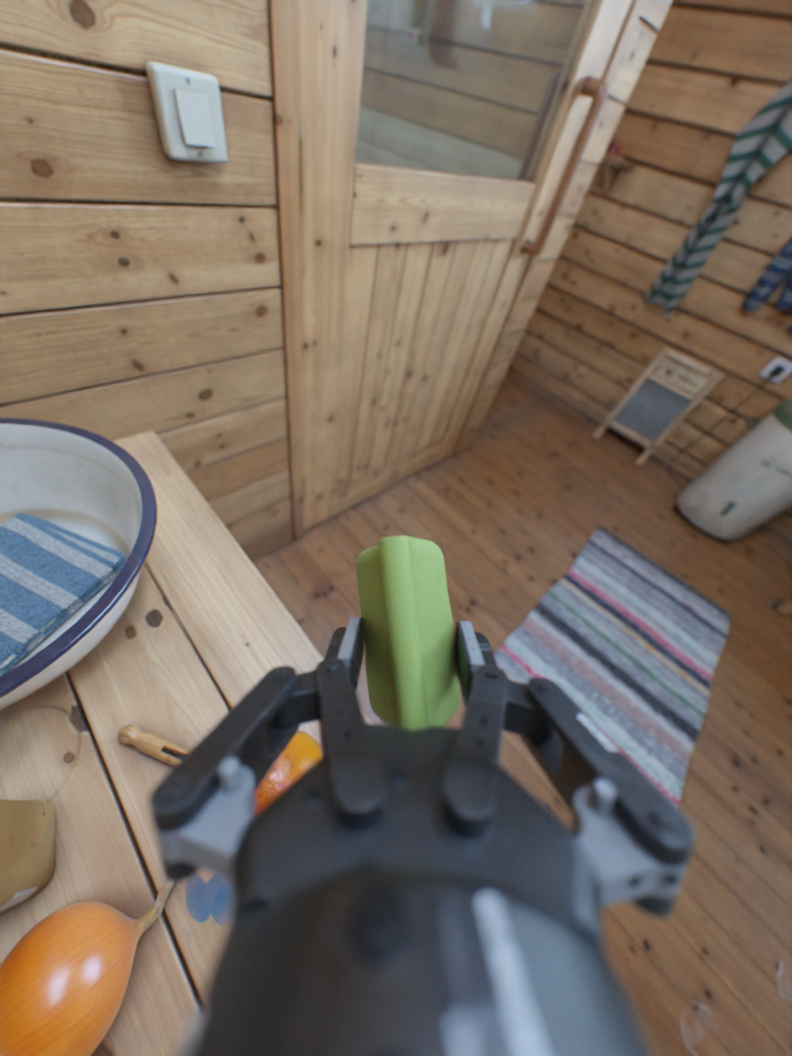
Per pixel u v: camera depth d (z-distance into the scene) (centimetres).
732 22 135.8
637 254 183.3
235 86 48.8
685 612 145.9
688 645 136.2
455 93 122.6
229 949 5.8
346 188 66.9
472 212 90.0
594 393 226.0
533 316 232.4
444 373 130.5
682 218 166.7
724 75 143.0
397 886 5.4
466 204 87.2
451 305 108.8
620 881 8.3
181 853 9.2
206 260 59.6
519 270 118.4
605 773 10.0
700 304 174.7
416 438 148.4
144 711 33.8
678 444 205.7
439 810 8.9
